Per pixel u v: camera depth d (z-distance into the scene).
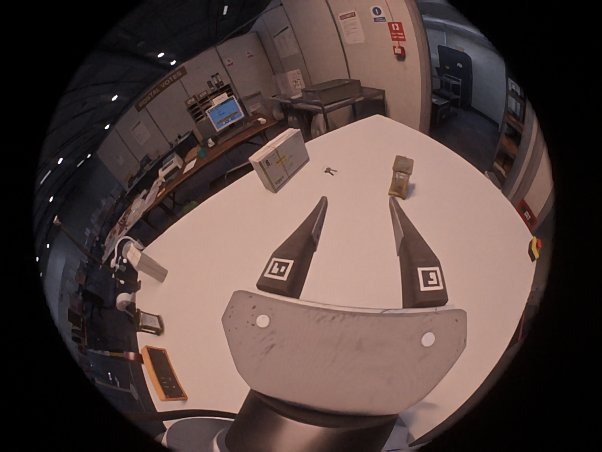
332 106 1.018
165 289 0.532
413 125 1.127
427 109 0.863
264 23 1.617
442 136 1.724
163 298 0.505
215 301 0.448
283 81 2.155
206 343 0.361
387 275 0.356
